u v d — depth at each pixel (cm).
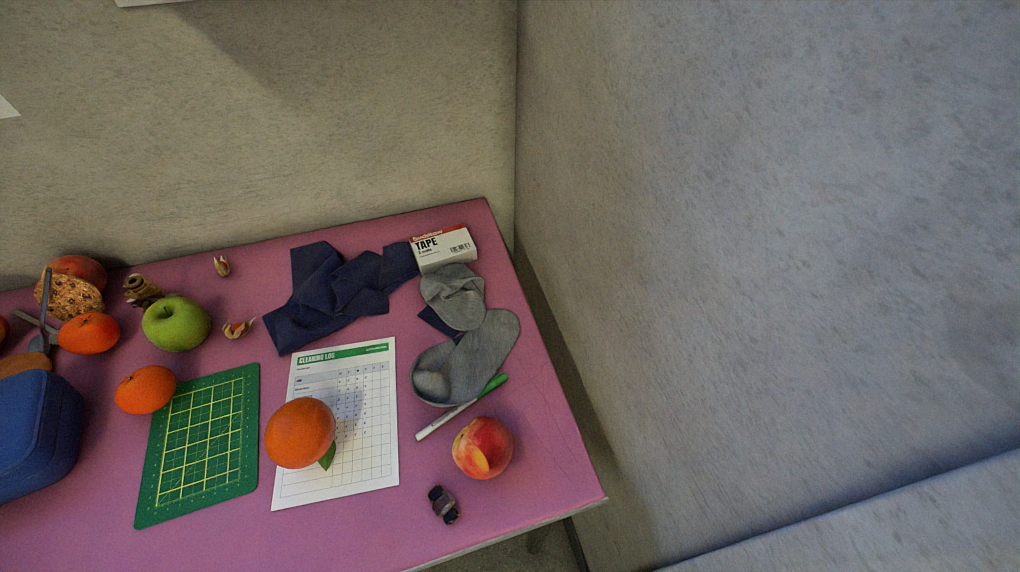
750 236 28.3
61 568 47.0
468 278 68.9
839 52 20.3
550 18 51.2
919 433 20.7
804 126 22.9
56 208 63.0
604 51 40.9
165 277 72.1
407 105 67.3
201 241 74.5
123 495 51.5
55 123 55.1
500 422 52.4
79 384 60.2
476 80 67.7
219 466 53.5
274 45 55.9
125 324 66.3
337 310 66.2
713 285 33.2
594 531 87.4
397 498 51.7
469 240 74.5
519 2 60.1
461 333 66.1
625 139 40.9
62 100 53.5
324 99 62.9
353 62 60.3
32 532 49.0
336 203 77.0
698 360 37.4
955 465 19.5
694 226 33.8
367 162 72.7
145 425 56.7
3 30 47.2
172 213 69.0
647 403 49.4
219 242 75.7
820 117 21.9
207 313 64.9
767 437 31.2
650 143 37.0
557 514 51.1
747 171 27.3
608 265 51.2
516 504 51.5
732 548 36.4
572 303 67.7
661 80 33.6
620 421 59.1
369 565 47.5
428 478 53.1
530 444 55.9
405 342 65.0
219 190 68.5
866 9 18.8
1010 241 15.9
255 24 53.6
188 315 60.7
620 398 57.1
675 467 46.3
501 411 58.5
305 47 57.1
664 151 35.3
